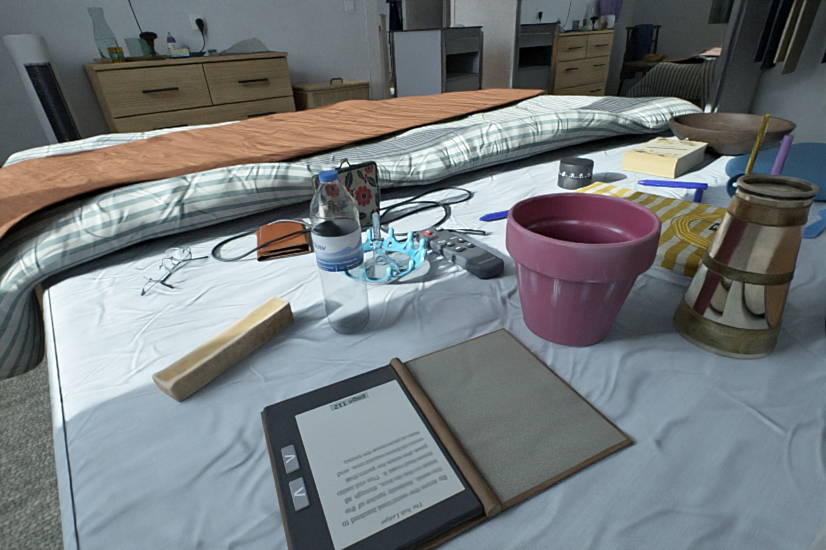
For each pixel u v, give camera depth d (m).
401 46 2.646
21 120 2.155
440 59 2.531
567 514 0.288
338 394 0.380
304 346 0.463
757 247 0.371
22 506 0.922
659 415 0.356
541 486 0.303
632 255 0.361
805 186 0.369
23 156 1.053
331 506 0.289
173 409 0.391
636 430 0.344
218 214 0.720
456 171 0.903
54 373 0.459
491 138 0.940
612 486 0.304
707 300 0.412
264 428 0.360
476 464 0.320
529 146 0.987
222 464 0.337
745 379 0.387
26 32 2.059
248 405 0.391
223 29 2.563
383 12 8.942
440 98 1.571
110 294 0.582
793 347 0.420
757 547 0.264
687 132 1.007
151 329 0.504
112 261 0.673
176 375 0.396
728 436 0.335
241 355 0.446
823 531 0.213
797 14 1.877
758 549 0.263
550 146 1.030
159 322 0.516
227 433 0.364
